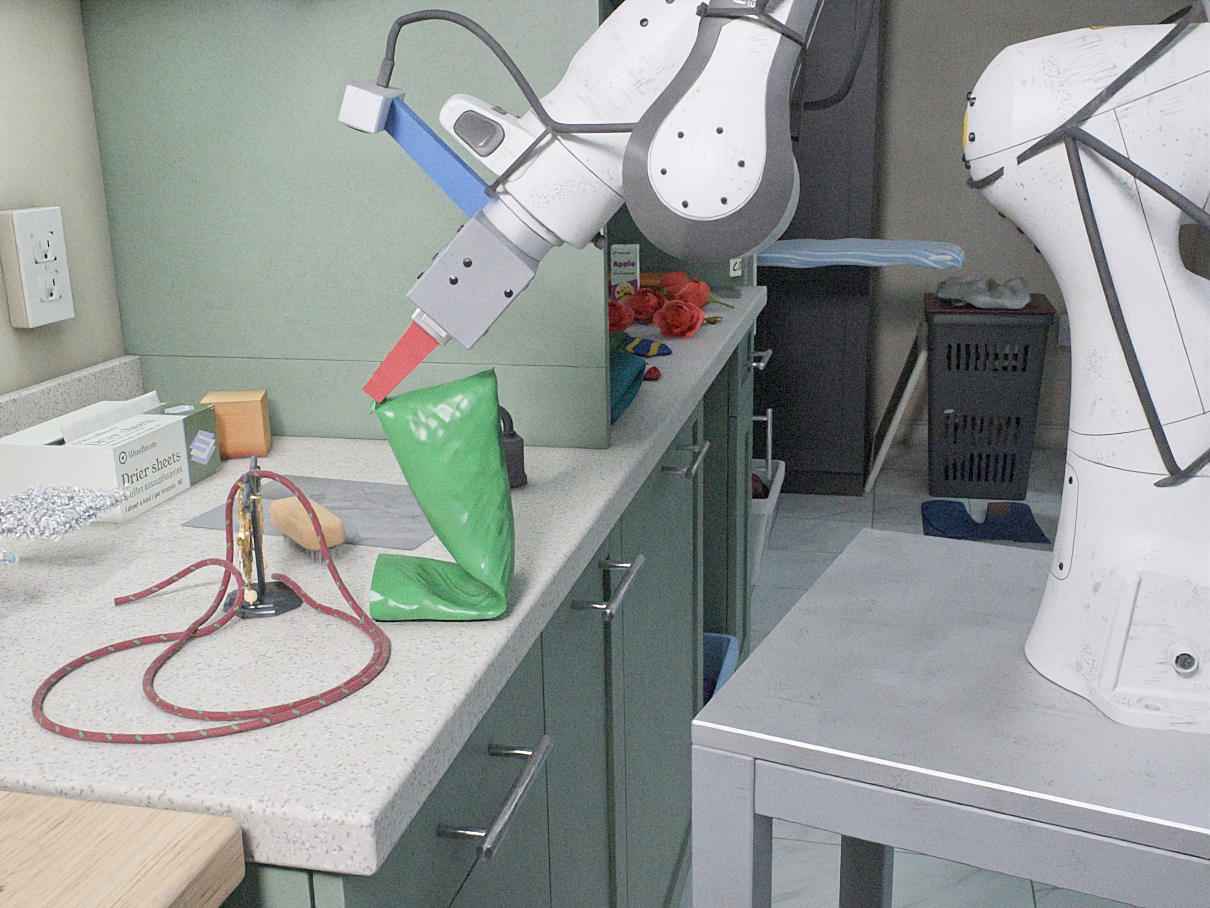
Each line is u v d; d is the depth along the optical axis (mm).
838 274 3948
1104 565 746
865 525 3901
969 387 4023
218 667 838
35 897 595
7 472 1158
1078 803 650
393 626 898
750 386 2560
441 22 1272
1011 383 3988
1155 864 640
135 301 1439
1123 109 675
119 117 1383
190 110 1361
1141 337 709
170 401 1464
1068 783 667
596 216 827
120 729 757
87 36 1367
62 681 824
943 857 694
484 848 805
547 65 1258
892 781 694
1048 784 667
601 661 1333
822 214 3911
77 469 1139
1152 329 704
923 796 692
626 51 785
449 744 771
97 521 1149
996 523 3870
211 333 1427
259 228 1379
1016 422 4039
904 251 3136
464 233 803
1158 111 672
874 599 920
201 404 1290
